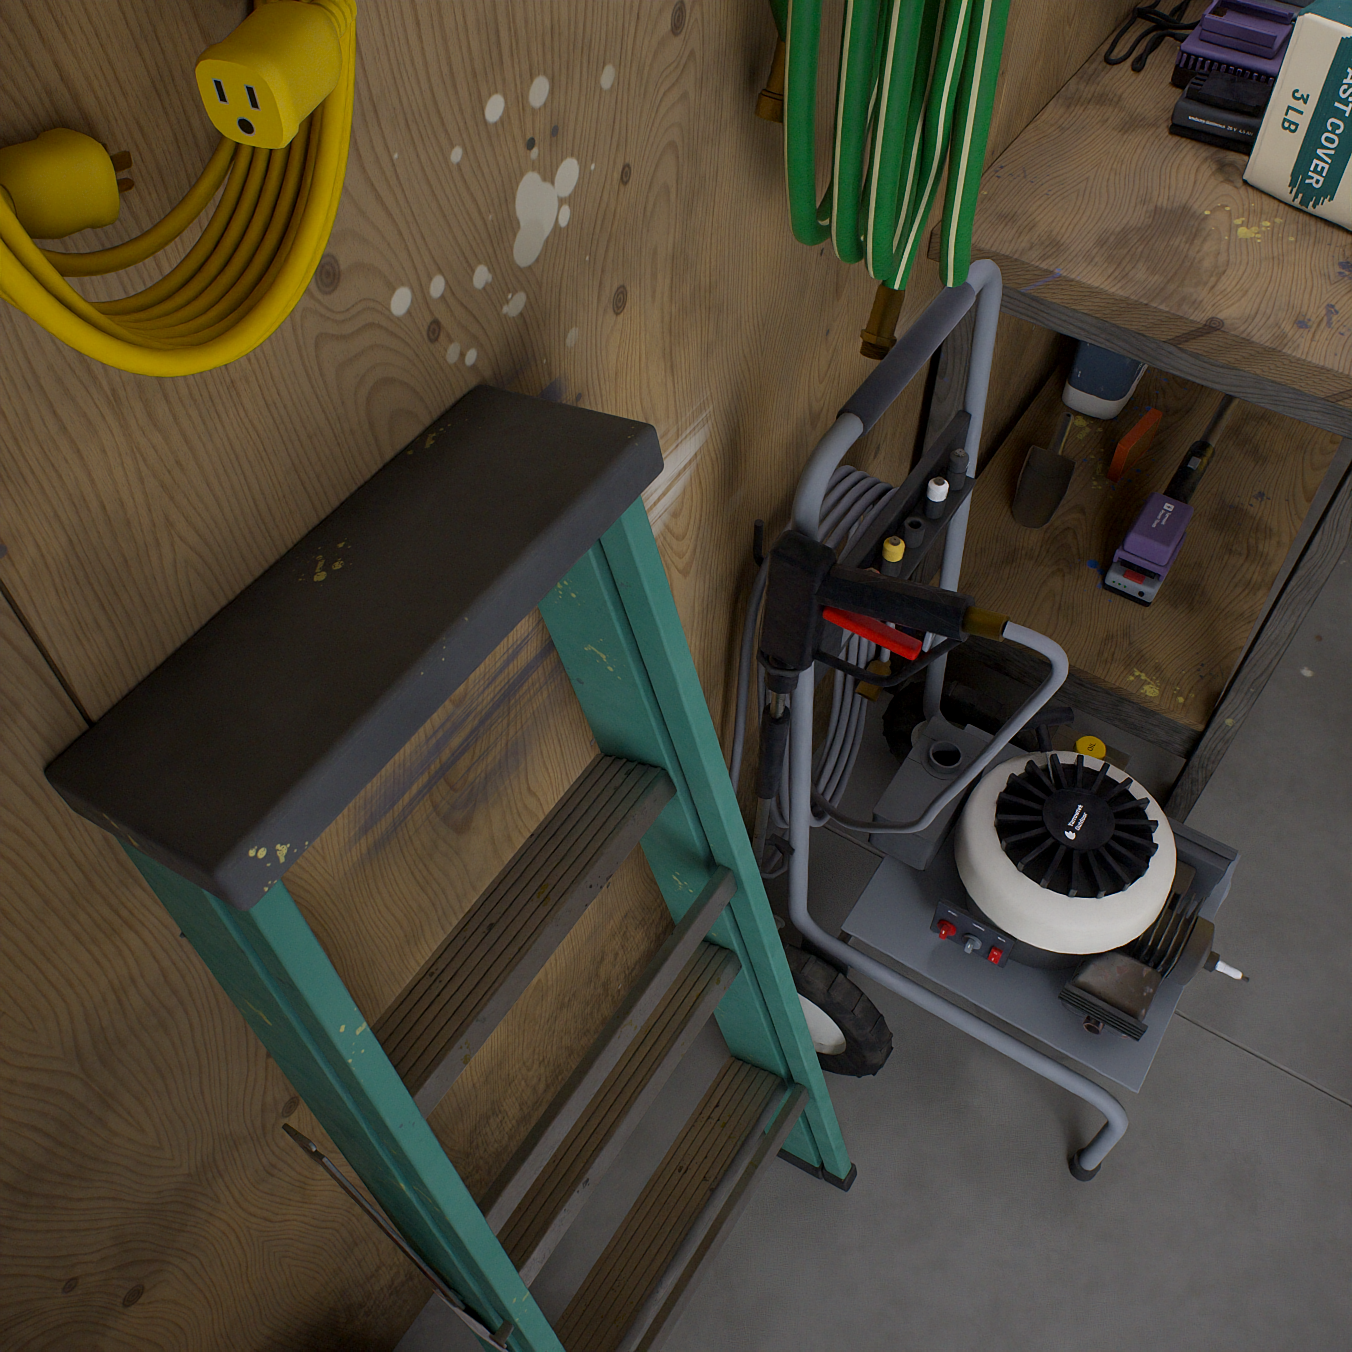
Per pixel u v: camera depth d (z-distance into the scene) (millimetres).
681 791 1002
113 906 712
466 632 639
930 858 1552
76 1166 790
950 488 1344
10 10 444
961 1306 1553
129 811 585
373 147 628
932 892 1637
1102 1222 1611
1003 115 1454
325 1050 704
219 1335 1080
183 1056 842
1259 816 1977
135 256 501
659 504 1110
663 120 844
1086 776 1529
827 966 1562
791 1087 1433
